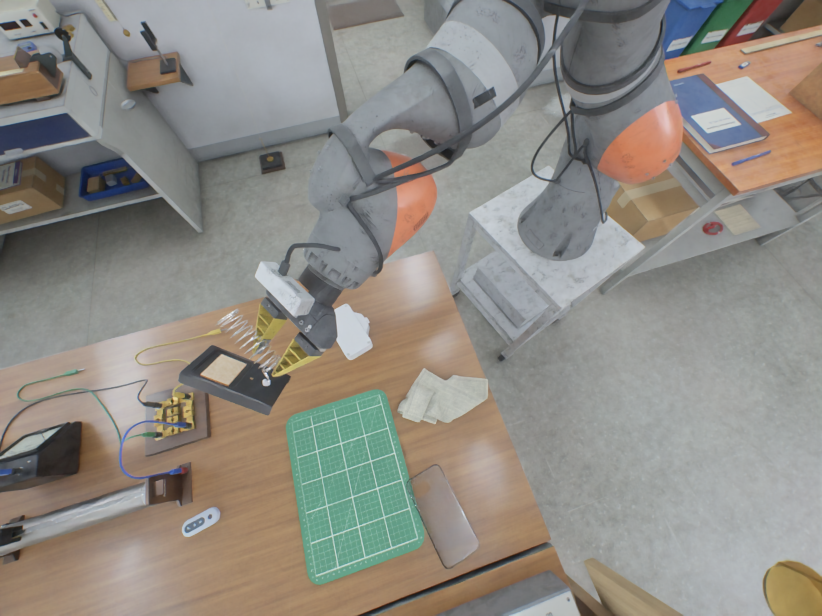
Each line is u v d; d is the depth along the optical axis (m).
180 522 0.600
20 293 1.706
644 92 0.529
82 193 1.770
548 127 2.141
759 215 1.587
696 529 1.244
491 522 0.592
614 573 0.465
